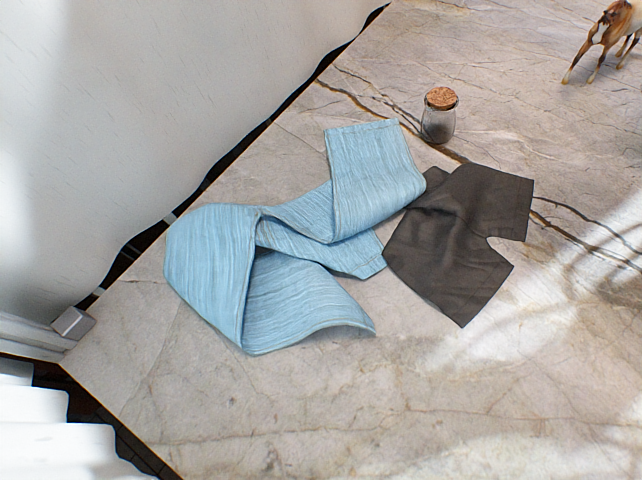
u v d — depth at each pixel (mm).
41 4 316
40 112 352
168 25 426
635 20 550
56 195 407
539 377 388
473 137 583
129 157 445
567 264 456
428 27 760
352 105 642
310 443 368
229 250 440
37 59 330
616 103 606
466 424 368
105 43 376
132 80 415
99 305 463
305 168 568
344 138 594
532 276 450
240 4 495
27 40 319
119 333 442
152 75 437
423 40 736
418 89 655
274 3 545
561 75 652
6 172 358
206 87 507
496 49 705
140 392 403
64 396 400
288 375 404
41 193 393
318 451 363
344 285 458
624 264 451
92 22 359
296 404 388
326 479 350
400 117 618
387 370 401
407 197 491
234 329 406
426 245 478
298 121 628
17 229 373
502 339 412
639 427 358
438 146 577
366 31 765
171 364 418
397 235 479
